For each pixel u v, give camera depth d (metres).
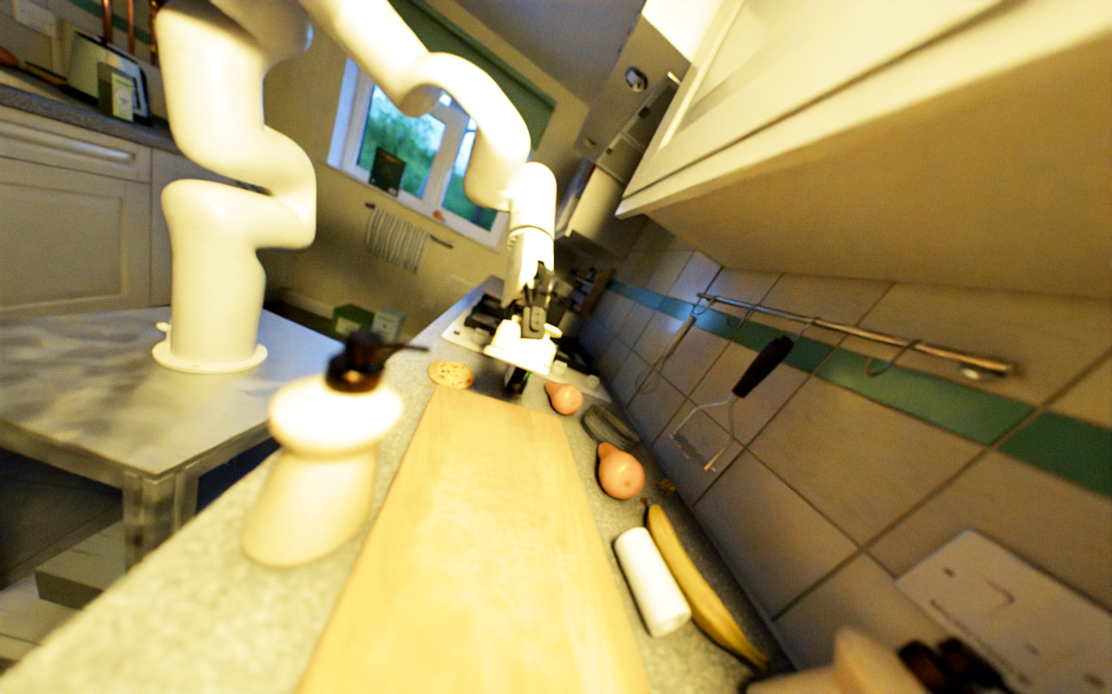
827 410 0.339
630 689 0.180
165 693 0.118
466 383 0.451
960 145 0.165
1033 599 0.189
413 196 1.908
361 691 0.130
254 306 0.445
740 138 0.245
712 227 0.442
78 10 1.024
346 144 1.733
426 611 0.167
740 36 0.325
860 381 0.322
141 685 0.117
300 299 1.925
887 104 0.139
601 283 1.229
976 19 0.119
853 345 0.341
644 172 0.452
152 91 1.215
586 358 0.969
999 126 0.148
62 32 1.009
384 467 0.259
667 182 0.357
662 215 0.499
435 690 0.141
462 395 0.393
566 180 1.892
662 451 0.555
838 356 0.350
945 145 0.169
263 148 0.377
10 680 0.106
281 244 0.445
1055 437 0.208
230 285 0.403
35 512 0.644
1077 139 0.138
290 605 0.156
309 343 0.608
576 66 1.468
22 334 0.356
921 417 0.270
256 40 0.337
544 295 0.325
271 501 0.154
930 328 0.288
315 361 0.567
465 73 0.298
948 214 0.212
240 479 0.698
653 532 0.326
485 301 1.086
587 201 1.049
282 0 0.315
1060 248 0.194
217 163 0.349
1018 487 0.213
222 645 0.135
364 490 0.185
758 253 0.448
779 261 0.437
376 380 0.155
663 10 0.424
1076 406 0.205
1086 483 0.192
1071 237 0.183
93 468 0.300
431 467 0.260
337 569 0.180
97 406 0.326
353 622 0.148
